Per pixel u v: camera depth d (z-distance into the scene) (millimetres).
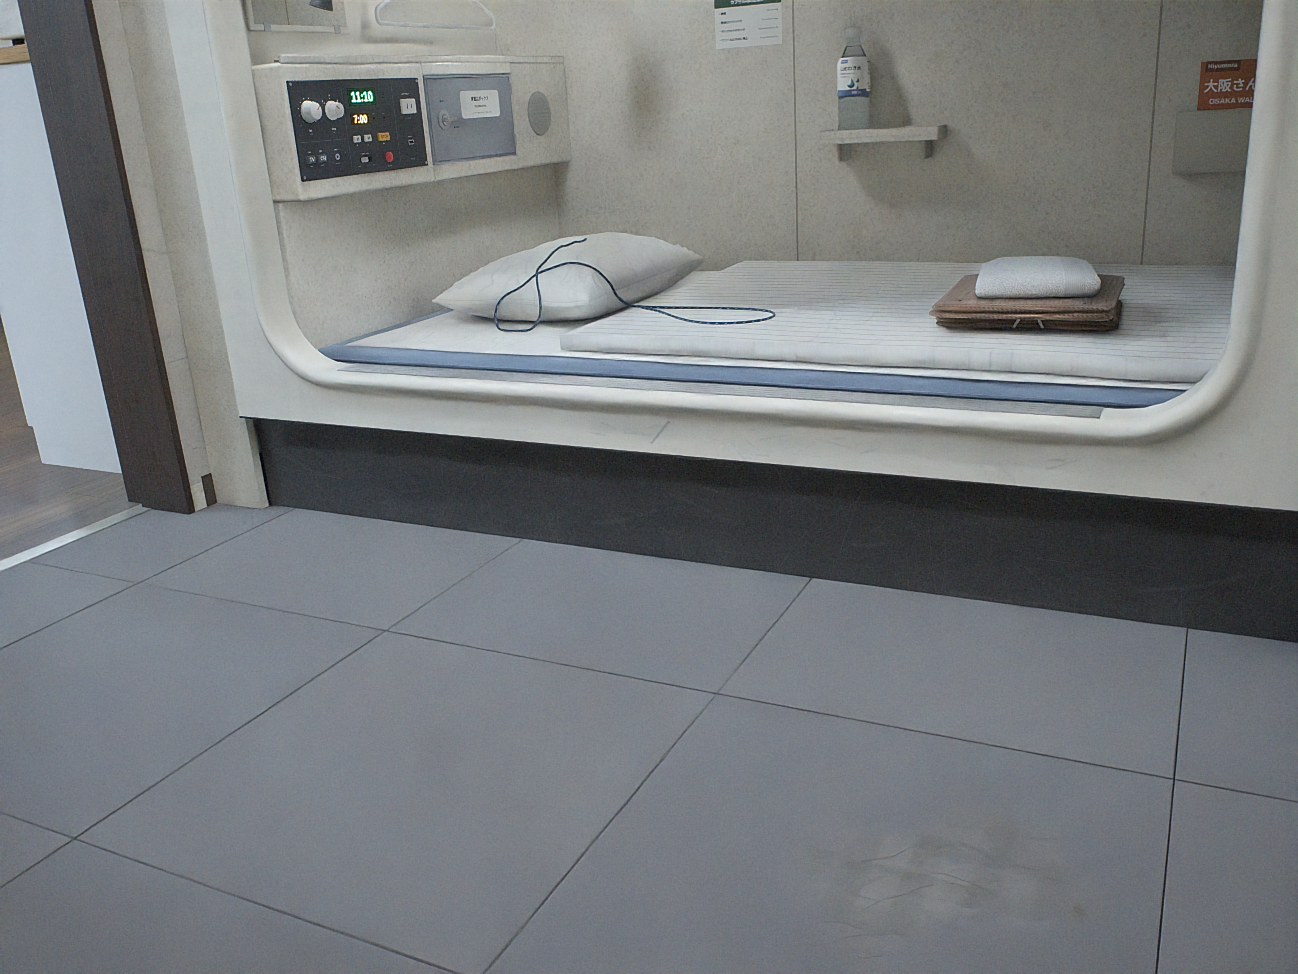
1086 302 1538
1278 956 884
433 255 2271
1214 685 1280
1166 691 1274
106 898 1041
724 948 933
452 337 1964
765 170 2425
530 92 2436
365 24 2154
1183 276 1948
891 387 1519
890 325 1699
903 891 985
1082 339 1533
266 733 1309
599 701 1333
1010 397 1446
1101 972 881
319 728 1313
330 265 2009
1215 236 2081
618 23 2465
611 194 2607
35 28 1870
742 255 2511
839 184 2363
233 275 1902
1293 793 1081
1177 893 960
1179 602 1407
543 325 2020
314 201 1958
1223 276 1925
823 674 1362
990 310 1573
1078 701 1266
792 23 2298
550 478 1784
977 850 1032
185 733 1320
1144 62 2041
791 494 1602
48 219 2199
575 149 2611
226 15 1746
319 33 2049
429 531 1912
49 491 2262
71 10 1798
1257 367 1250
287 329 1912
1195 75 2012
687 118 2465
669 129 2492
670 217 2559
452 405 1780
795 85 2337
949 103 2214
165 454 2044
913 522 1533
